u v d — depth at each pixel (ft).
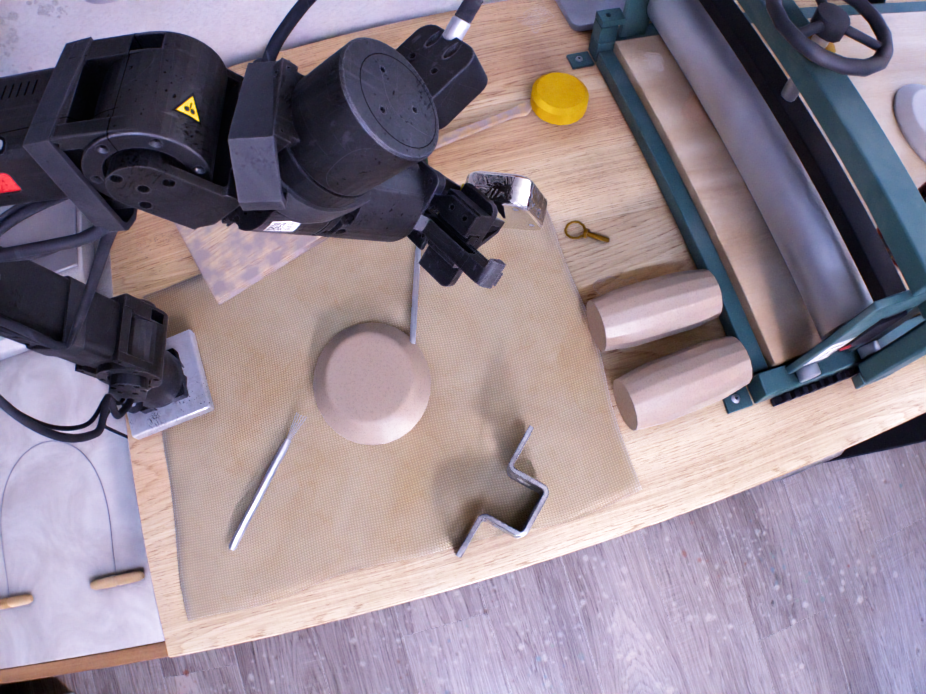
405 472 2.084
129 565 2.231
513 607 4.561
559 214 2.391
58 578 2.206
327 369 2.118
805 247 1.891
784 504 4.763
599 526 2.024
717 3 2.012
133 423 2.086
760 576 4.586
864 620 4.427
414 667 4.424
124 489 2.326
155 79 0.829
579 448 2.097
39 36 2.173
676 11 2.199
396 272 2.314
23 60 2.242
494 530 2.020
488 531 2.019
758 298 2.116
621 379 2.029
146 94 0.817
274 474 2.064
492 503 2.048
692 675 4.360
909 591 4.480
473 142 2.500
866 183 1.568
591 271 2.313
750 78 2.047
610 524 2.025
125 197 0.888
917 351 1.707
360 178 0.938
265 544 2.008
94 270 1.117
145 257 2.356
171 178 0.859
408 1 2.696
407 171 1.220
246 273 2.269
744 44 1.946
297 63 2.656
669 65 2.455
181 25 2.420
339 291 2.292
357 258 2.333
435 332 2.240
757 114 2.006
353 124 0.852
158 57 0.841
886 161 1.538
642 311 2.054
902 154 2.331
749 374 2.022
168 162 0.854
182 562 1.985
